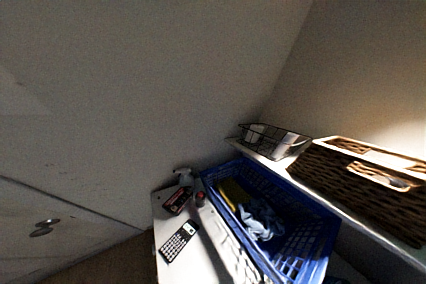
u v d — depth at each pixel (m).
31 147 0.287
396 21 0.270
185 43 0.292
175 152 0.550
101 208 0.572
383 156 0.343
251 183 0.778
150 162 0.517
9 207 0.360
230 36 0.328
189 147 0.574
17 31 0.183
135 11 0.223
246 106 0.568
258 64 0.436
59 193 0.408
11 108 0.230
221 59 0.360
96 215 0.571
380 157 0.348
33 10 0.178
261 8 0.318
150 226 1.064
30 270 0.654
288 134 0.377
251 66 0.428
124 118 0.343
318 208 0.445
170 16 0.249
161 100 0.358
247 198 0.630
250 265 0.393
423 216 0.188
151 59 0.281
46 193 0.381
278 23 0.368
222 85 0.424
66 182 0.393
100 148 0.369
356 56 0.332
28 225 0.437
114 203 0.594
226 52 0.353
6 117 0.236
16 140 0.266
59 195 0.414
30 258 0.579
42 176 0.344
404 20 0.262
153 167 0.548
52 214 0.456
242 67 0.413
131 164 0.473
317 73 0.414
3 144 0.260
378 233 0.221
